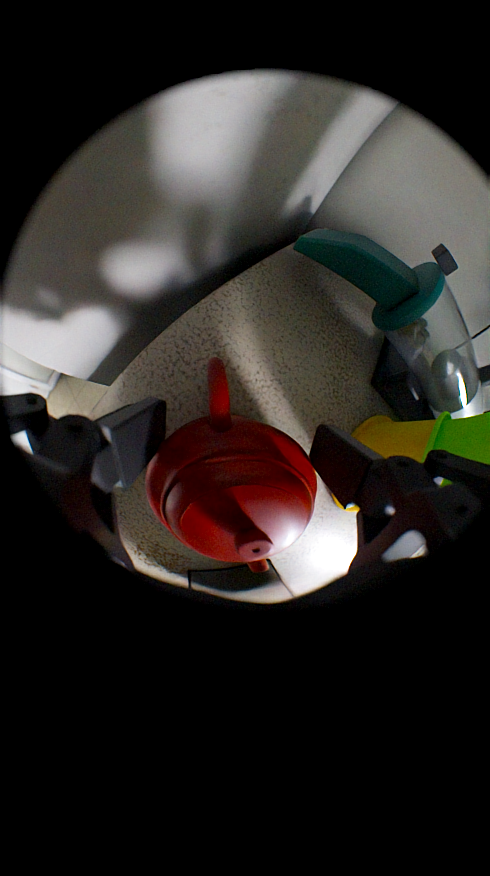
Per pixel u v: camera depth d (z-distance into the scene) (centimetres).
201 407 9.4
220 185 7.1
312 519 8.2
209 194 7.2
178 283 12.3
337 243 11.2
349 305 16.9
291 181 11.0
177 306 14.8
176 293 13.1
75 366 6.2
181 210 6.8
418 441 6.5
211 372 6.1
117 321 8.6
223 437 5.7
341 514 8.9
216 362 6.5
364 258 10.5
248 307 12.7
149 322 12.4
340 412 12.3
